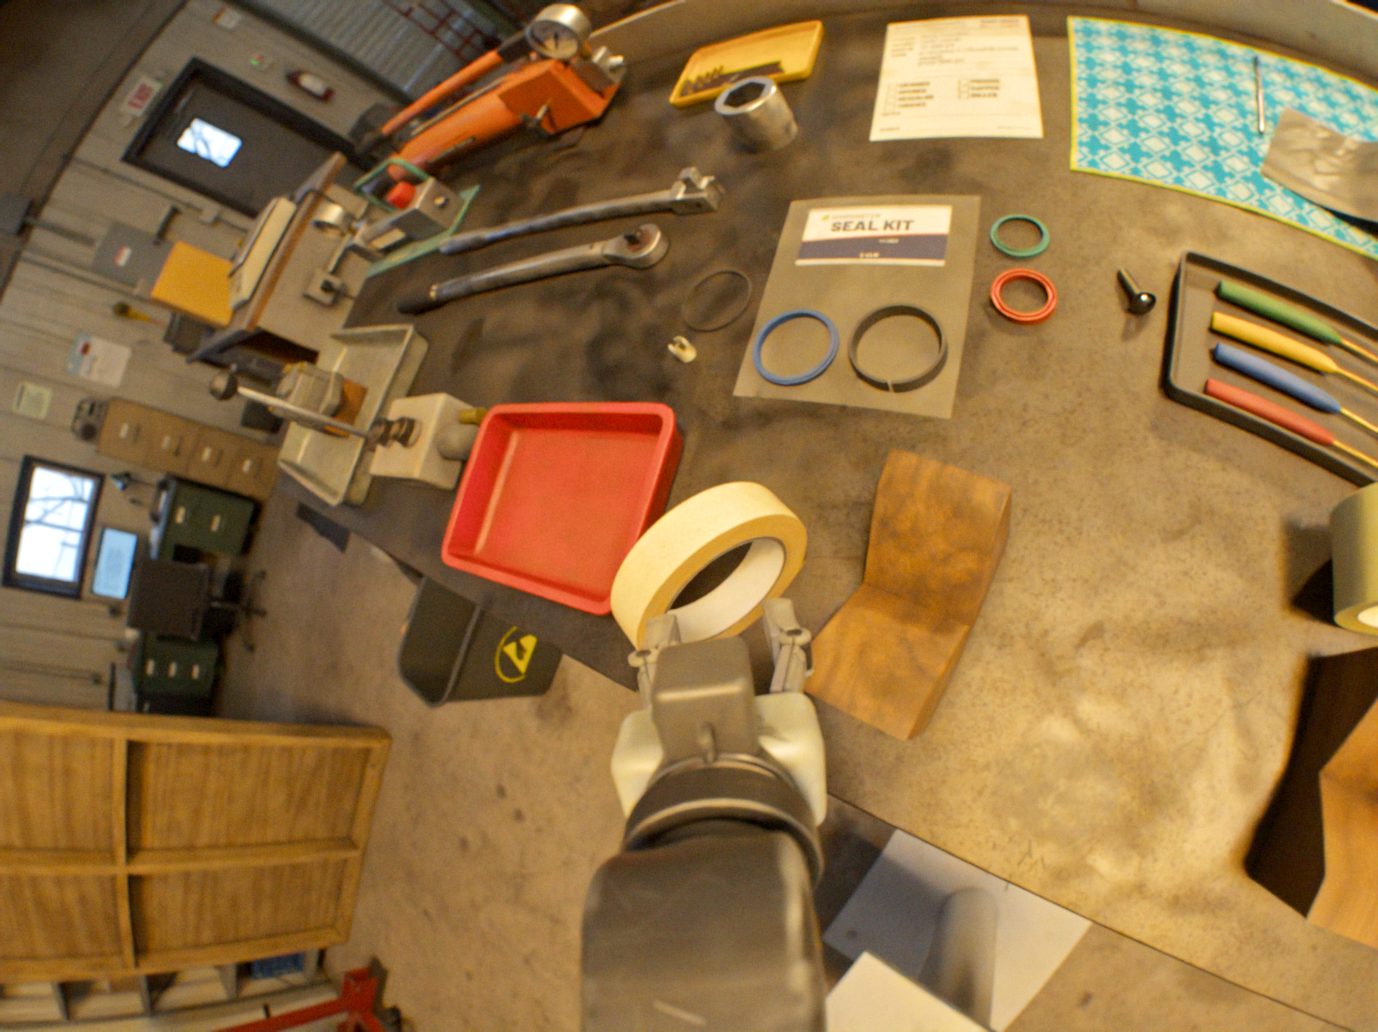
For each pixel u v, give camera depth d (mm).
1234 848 165
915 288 302
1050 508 248
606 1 1809
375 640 2209
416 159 677
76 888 1192
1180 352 200
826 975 1038
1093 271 232
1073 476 241
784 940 75
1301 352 144
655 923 84
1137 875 195
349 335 746
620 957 81
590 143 533
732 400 372
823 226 343
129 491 3074
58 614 2838
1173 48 158
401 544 590
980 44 264
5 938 951
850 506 316
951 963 610
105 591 2964
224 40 1939
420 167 695
